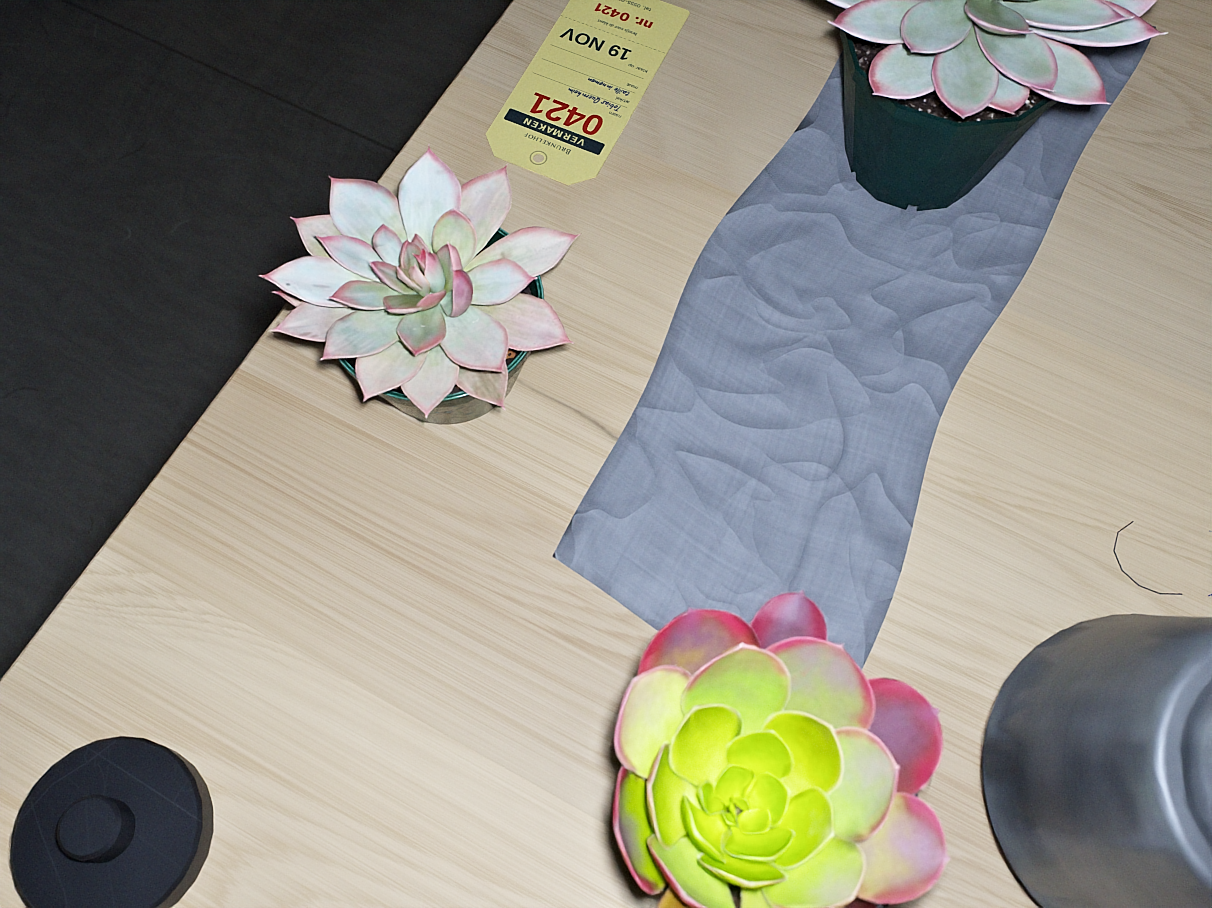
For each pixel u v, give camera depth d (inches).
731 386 19.95
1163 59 23.02
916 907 16.66
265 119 66.78
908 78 17.72
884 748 13.43
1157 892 12.98
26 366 60.22
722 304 20.66
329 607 18.45
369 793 17.29
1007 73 17.16
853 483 19.28
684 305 20.66
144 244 63.29
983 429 19.74
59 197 64.53
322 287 17.40
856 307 20.67
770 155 22.08
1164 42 23.20
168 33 69.35
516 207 21.59
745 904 13.39
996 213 21.48
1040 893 15.42
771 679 13.91
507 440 19.65
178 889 16.35
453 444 19.61
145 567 18.72
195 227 63.75
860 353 20.23
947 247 21.18
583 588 18.58
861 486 19.25
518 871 16.85
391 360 17.28
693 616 14.36
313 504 19.17
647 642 18.23
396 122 66.72
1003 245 21.17
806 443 19.59
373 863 16.89
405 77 68.06
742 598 18.47
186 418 59.02
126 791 16.70
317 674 18.01
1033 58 17.44
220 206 64.32
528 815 17.16
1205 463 19.49
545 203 21.63
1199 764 12.50
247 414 19.84
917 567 18.74
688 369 20.11
